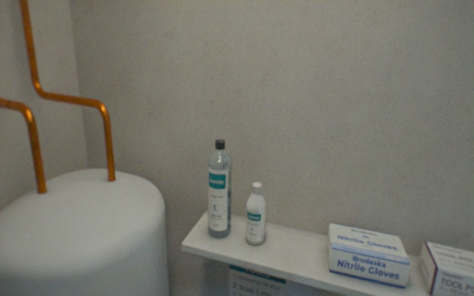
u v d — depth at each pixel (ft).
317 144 2.933
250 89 3.003
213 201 2.869
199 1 2.945
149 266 2.639
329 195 3.020
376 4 2.506
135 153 3.616
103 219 2.397
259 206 2.792
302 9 2.685
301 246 2.921
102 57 3.432
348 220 3.023
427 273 2.496
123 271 2.370
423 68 2.515
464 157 2.581
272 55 2.859
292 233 3.117
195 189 3.482
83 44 3.467
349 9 2.574
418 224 2.829
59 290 2.105
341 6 2.587
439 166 2.657
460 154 2.585
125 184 2.824
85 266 2.157
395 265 2.427
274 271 2.619
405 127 2.663
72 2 3.377
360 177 2.885
